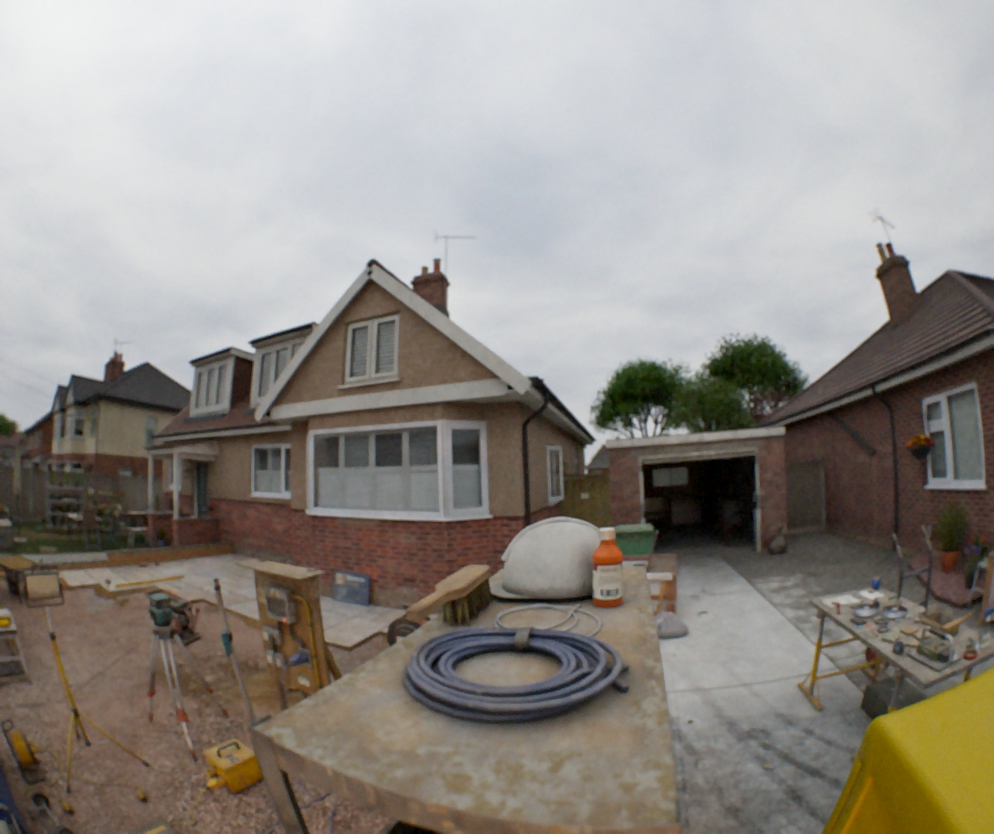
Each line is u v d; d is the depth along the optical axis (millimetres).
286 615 1881
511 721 343
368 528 5534
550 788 235
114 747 1159
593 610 698
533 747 297
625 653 495
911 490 4481
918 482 4288
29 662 1371
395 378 5566
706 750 1845
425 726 334
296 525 6487
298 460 6603
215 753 1409
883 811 276
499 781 248
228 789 1311
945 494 3550
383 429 5652
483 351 5136
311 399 6059
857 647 2469
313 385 6083
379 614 4969
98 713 1390
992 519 2426
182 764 1355
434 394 5378
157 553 6112
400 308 5769
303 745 270
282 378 6143
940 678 834
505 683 435
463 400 5448
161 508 9499
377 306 5902
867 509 5940
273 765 261
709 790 1452
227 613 4360
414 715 354
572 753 283
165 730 1622
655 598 4381
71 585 3450
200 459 8213
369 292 5990
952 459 3448
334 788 242
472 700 350
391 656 509
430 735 318
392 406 5632
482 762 275
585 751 284
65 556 4789
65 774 626
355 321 6046
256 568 1902
